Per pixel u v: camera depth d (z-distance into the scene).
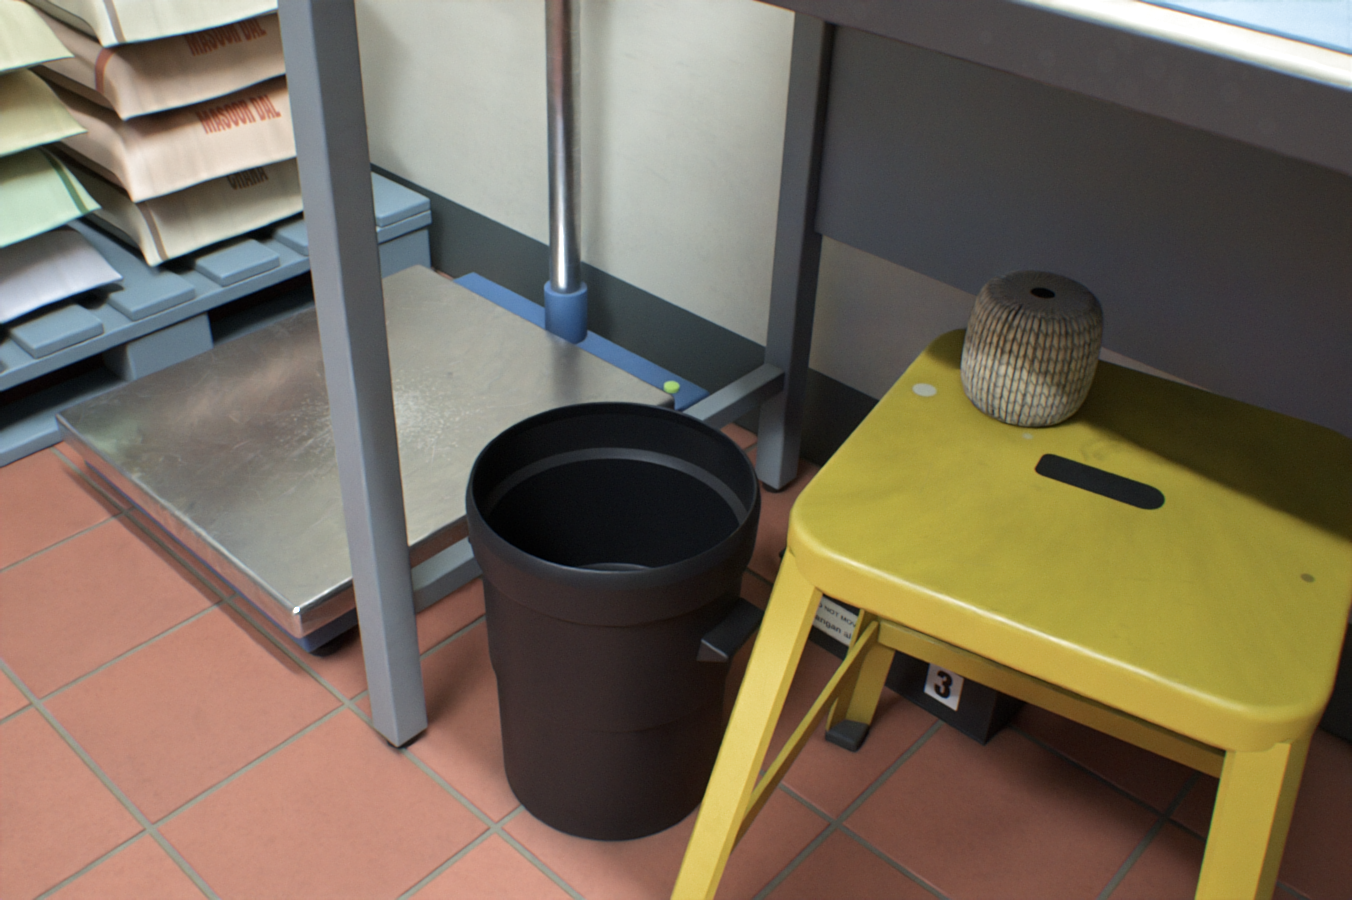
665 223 1.526
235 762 1.127
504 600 0.956
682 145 1.456
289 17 0.786
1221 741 0.591
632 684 0.958
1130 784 1.135
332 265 0.870
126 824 1.069
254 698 1.190
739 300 1.494
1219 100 0.399
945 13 0.451
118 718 1.164
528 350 1.517
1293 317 0.990
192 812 1.081
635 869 1.050
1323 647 0.611
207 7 1.460
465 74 1.666
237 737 1.150
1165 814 1.111
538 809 1.076
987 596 0.636
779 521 1.427
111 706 1.175
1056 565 0.656
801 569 0.681
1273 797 0.597
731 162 1.416
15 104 1.382
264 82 1.623
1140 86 0.414
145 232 1.566
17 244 1.462
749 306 1.487
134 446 1.338
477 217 1.772
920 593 0.642
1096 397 0.787
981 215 1.145
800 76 1.200
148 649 1.237
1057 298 0.735
